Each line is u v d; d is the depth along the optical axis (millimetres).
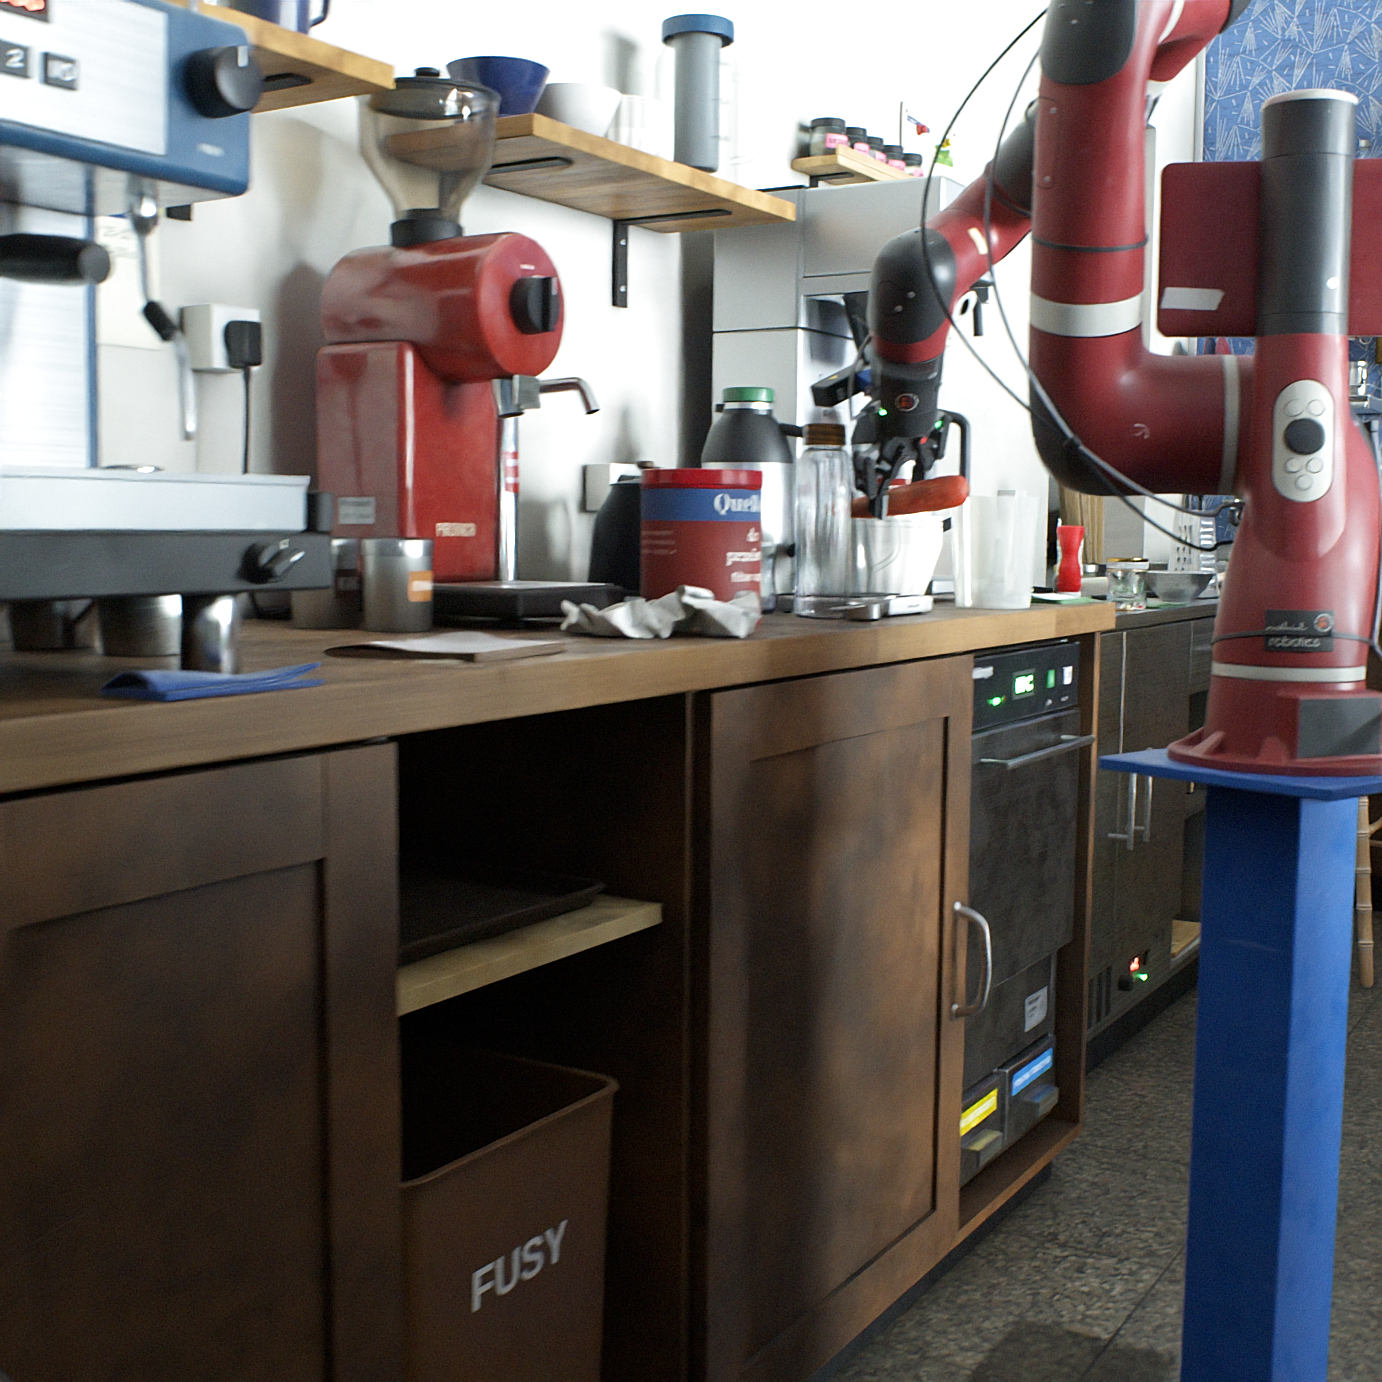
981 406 3622
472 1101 1626
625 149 2041
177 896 1017
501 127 1908
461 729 1669
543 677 1305
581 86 2043
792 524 2499
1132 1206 2503
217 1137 1056
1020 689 2285
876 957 1879
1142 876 3128
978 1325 2122
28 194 1163
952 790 2015
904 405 1836
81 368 1253
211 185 1147
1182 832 3344
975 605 2345
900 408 1840
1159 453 1593
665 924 1560
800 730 1676
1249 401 1566
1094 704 2511
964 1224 2193
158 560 1035
